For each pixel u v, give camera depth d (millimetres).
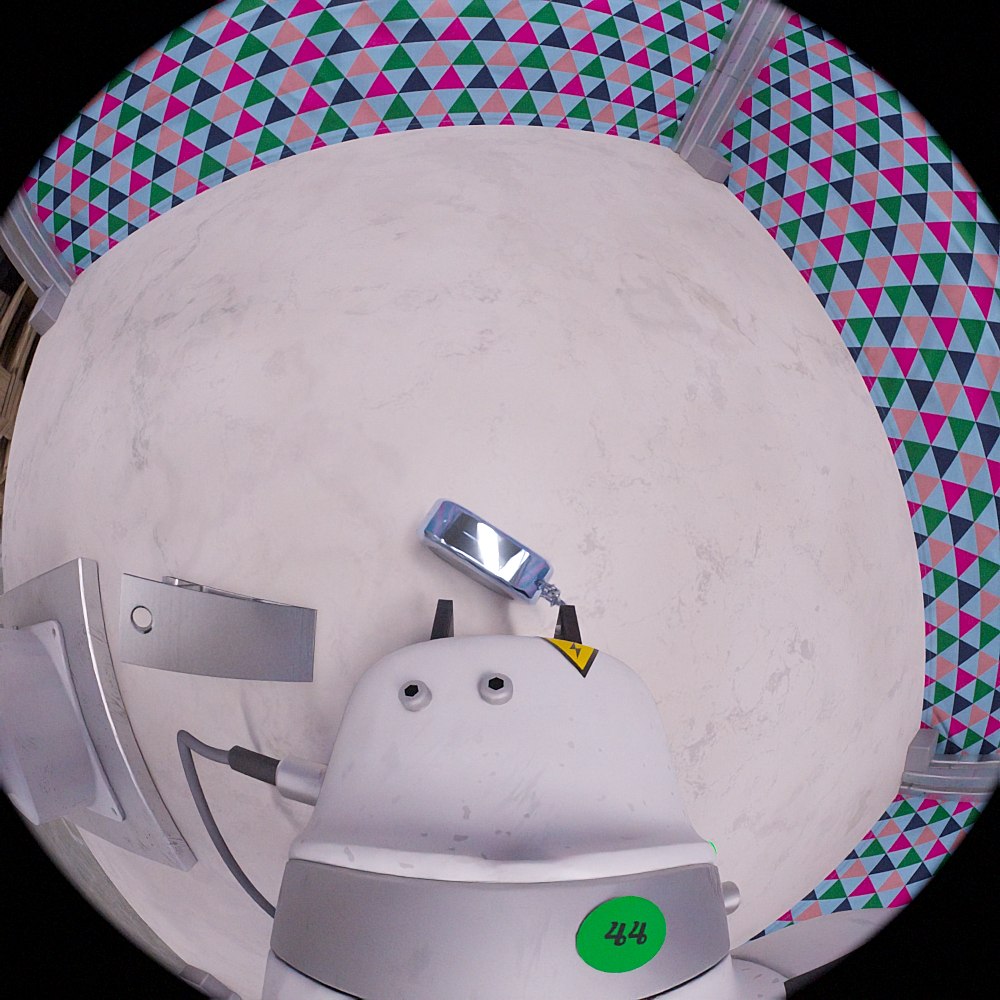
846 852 133
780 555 189
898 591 201
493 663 72
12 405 357
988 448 111
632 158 286
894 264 156
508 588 122
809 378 232
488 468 179
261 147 207
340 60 143
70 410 152
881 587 198
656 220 251
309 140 227
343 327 189
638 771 54
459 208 224
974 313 84
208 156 179
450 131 262
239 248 198
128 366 167
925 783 113
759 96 163
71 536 136
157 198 184
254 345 181
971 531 142
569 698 65
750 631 176
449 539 122
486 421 185
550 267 217
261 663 127
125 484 152
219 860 105
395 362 187
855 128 89
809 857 135
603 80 217
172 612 102
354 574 161
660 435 196
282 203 214
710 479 194
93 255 178
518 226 225
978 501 131
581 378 198
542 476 182
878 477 223
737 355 221
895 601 198
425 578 164
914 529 220
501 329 199
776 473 202
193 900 82
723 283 241
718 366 215
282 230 205
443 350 192
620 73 204
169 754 120
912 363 184
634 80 212
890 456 235
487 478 178
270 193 217
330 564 160
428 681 69
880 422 243
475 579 157
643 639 169
